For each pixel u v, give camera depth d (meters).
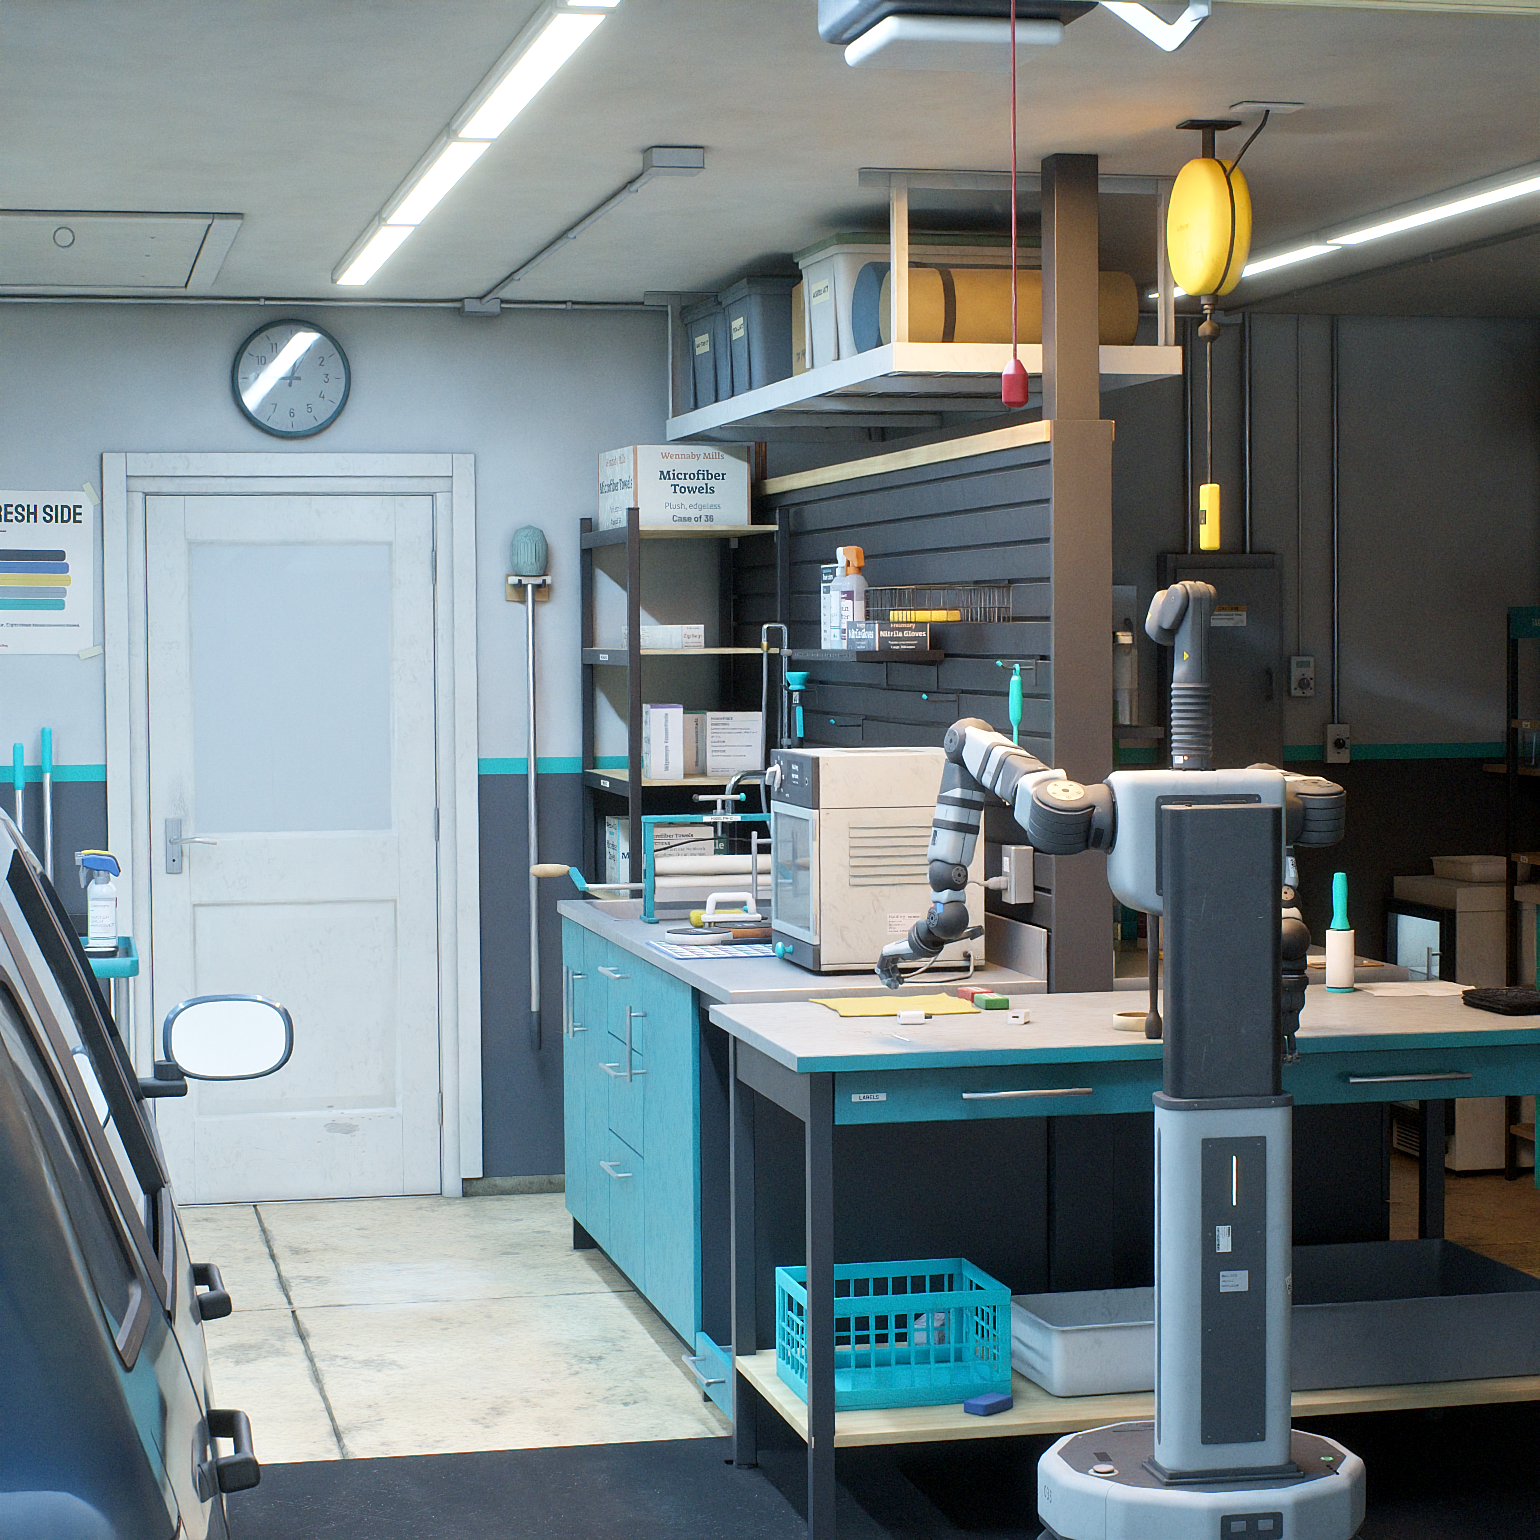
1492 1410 6.519
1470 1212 8.747
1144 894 5.150
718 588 9.211
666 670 9.187
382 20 4.852
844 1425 5.566
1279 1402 5.090
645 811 9.190
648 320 9.136
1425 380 9.658
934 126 5.930
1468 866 9.409
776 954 6.617
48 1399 2.246
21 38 4.961
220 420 8.886
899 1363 5.992
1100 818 5.187
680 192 6.806
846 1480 6.032
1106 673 6.310
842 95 5.576
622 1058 7.454
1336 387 9.574
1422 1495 5.885
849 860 6.446
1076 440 6.278
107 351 8.812
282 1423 6.508
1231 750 9.451
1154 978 5.585
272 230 7.387
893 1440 5.524
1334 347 9.569
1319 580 9.608
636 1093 7.282
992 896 6.722
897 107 5.709
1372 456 9.630
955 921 5.428
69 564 8.810
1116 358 6.579
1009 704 6.402
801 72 5.342
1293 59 5.240
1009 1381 5.733
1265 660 9.463
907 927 6.478
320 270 8.218
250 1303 7.679
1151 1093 5.601
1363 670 9.650
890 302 6.622
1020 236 7.192
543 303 9.026
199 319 8.862
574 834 9.148
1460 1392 5.760
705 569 9.200
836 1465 6.141
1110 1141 6.350
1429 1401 5.739
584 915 7.886
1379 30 4.984
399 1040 9.081
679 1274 6.814
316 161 6.307
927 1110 5.514
